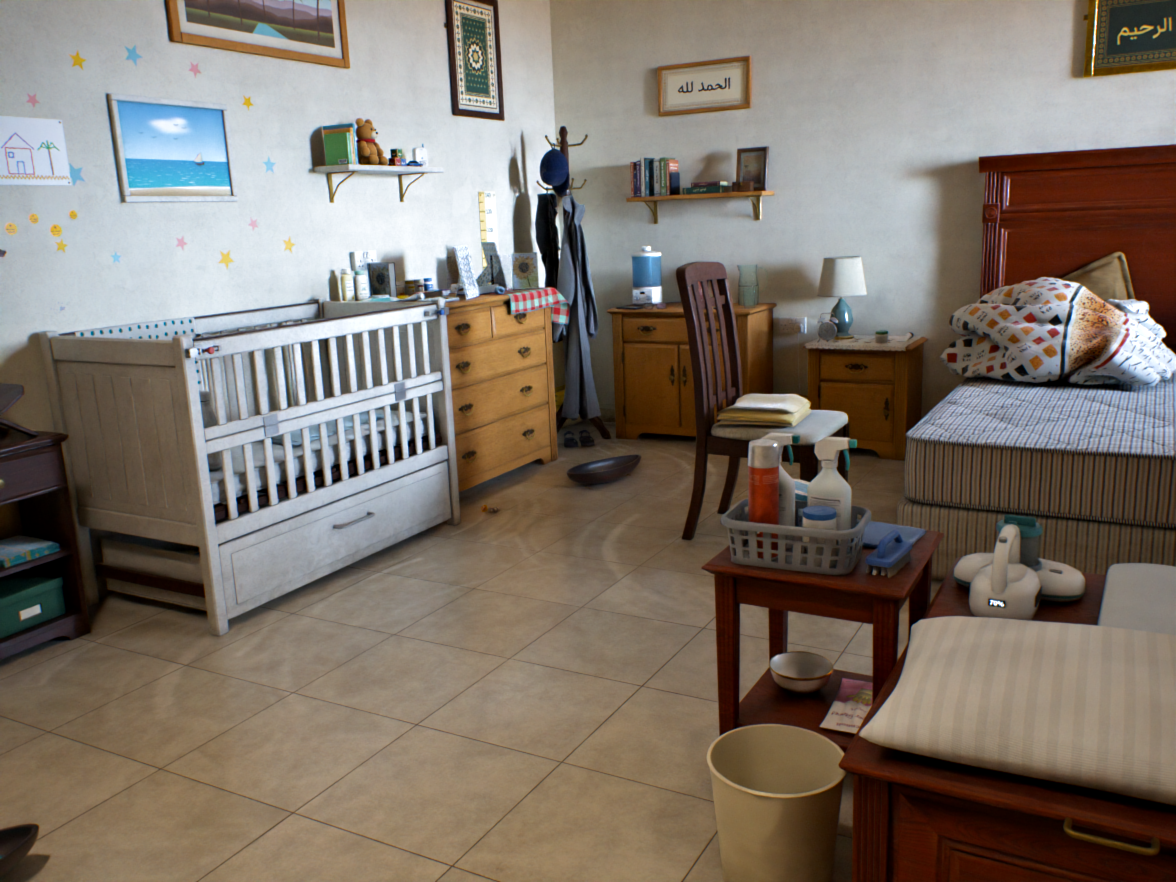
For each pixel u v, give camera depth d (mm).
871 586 1992
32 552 3115
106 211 3523
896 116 5106
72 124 3394
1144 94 4583
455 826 2152
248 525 3283
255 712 2694
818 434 3631
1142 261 4675
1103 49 4613
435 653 3013
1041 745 1375
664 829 2112
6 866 1980
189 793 2321
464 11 5179
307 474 3506
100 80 3471
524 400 5027
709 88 5527
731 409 3803
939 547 3341
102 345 3186
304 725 2613
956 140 4996
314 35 4294
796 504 2238
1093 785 1357
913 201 5151
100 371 3230
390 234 4821
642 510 4375
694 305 3765
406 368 4223
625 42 5717
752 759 1982
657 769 2339
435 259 5133
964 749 1414
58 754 2521
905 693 1505
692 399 5513
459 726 2574
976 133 4946
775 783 1990
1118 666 1469
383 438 3881
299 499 3473
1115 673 1449
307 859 2062
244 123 4018
